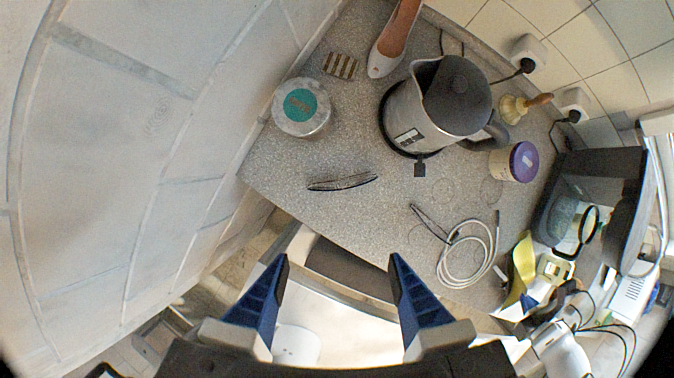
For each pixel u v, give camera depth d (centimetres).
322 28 50.0
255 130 49.2
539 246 40.5
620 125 21.9
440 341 5.6
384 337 41.8
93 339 14.6
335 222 47.7
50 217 9.6
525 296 29.9
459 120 26.1
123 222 21.3
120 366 53.9
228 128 37.9
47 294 7.5
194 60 22.3
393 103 39.3
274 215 139.3
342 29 52.3
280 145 50.6
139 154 20.7
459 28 45.6
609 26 13.1
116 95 14.7
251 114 43.3
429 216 45.8
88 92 11.6
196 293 137.7
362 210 47.4
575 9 17.9
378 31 51.4
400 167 47.7
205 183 39.9
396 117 38.0
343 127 49.7
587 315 28.7
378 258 45.8
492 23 37.5
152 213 27.3
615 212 16.2
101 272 18.6
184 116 26.4
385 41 49.9
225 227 65.1
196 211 41.5
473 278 42.2
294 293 45.5
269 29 32.2
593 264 37.1
